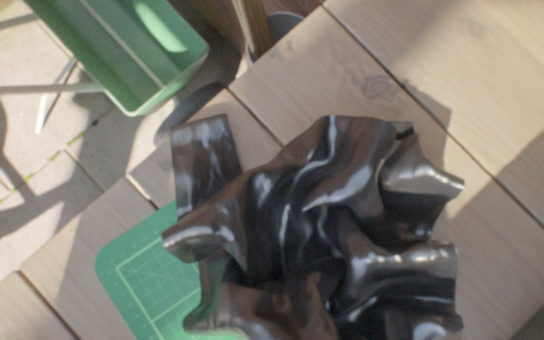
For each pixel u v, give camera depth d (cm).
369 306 45.0
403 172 42.3
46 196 131.5
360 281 39.7
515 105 48.6
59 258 45.8
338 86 48.6
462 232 46.8
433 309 41.3
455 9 49.9
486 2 48.8
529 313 45.9
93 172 132.6
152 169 47.1
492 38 49.5
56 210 131.0
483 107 48.5
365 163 39.5
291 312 38.9
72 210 131.1
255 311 36.8
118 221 46.3
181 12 139.2
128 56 127.7
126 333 45.0
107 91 106.3
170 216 46.2
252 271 40.0
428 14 49.8
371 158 39.5
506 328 45.7
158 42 126.9
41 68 136.2
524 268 46.5
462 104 48.5
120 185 46.8
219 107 48.0
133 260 45.5
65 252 45.9
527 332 43.0
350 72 48.8
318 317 37.2
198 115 47.9
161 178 47.0
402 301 43.4
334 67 48.8
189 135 46.1
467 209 47.1
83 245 46.0
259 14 82.4
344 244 40.4
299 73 48.7
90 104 135.1
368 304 45.1
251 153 47.5
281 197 44.3
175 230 37.6
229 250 38.9
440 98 48.6
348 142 42.1
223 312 37.6
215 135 46.3
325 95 48.4
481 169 47.7
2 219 130.5
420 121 48.2
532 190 47.5
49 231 130.2
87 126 134.4
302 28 49.3
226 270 40.1
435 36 49.5
